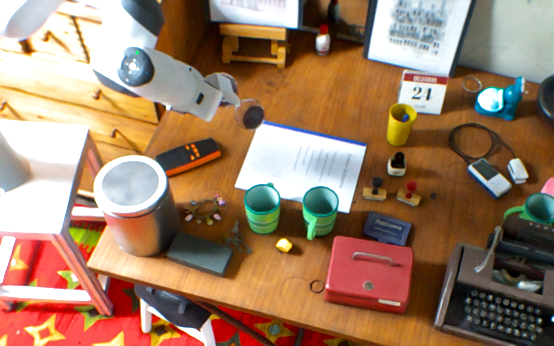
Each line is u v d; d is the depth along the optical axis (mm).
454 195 1635
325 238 1553
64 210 1722
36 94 1895
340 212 1592
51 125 1861
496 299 1414
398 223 1567
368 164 1670
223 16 1733
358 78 1818
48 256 2322
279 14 1718
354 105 1768
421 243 1559
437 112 1760
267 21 1737
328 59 1849
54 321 2200
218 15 1731
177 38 1769
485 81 1837
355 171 1653
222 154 1663
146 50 1038
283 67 1822
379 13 1738
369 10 1793
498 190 1612
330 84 1802
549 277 1417
